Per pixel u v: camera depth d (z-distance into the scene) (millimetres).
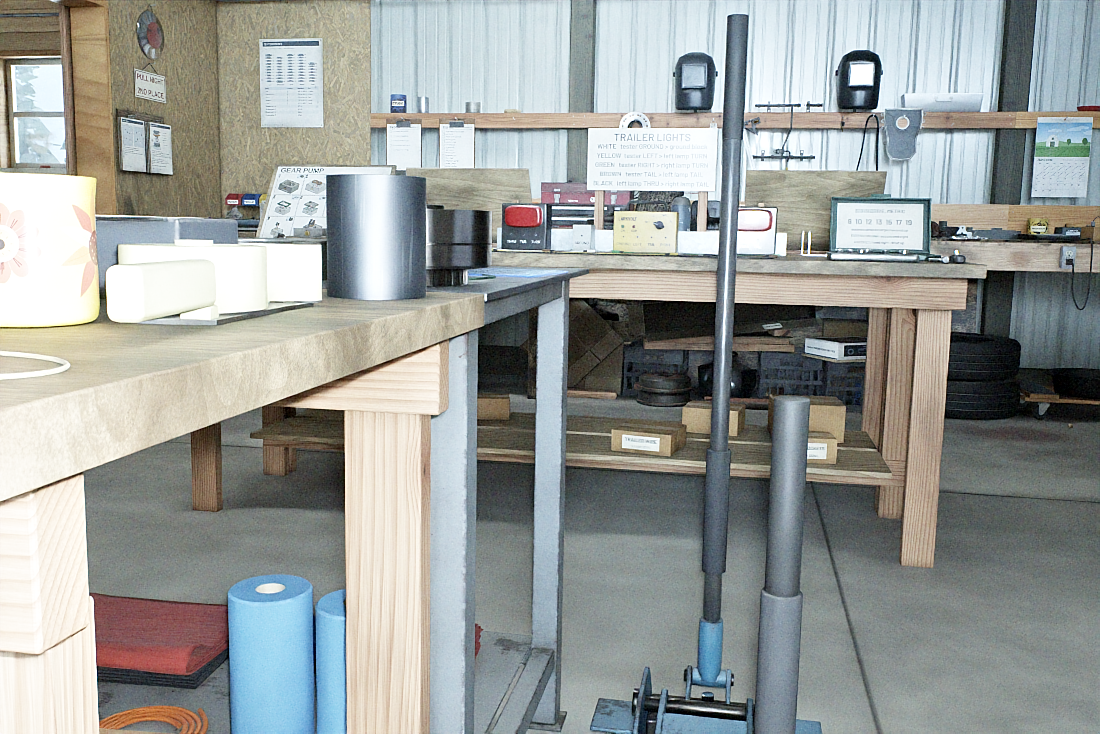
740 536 3084
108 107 5281
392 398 1055
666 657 2200
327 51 6195
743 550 2949
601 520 3224
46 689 502
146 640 1782
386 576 1104
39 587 452
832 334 5595
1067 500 3584
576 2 5908
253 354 578
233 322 727
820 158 5860
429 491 1115
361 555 1106
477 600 2513
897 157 5630
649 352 5591
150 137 5586
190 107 6055
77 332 643
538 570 1843
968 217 5616
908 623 2420
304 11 6190
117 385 452
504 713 1608
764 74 5855
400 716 1123
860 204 3053
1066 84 5559
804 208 3381
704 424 3550
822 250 3472
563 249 3291
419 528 1089
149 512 3215
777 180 3332
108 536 2963
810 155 5771
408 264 984
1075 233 5343
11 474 388
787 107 5872
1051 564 2878
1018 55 5495
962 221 5625
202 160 6215
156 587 2560
